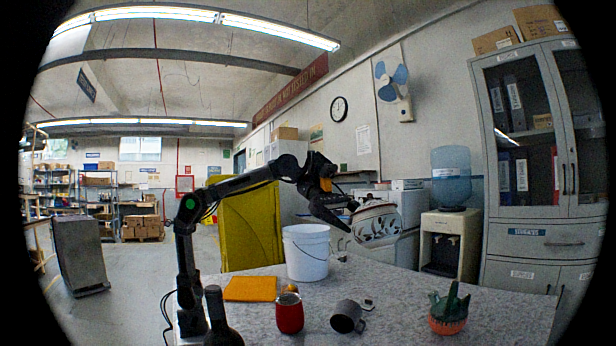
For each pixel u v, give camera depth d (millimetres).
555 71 527
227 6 2231
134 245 3691
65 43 836
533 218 696
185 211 535
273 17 2576
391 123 1975
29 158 3223
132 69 3125
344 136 2557
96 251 1666
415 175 1768
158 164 6438
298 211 3100
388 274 1044
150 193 6278
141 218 4062
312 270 1009
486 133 899
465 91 1349
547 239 613
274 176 588
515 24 894
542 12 486
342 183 2595
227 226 2026
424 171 1693
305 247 1004
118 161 5746
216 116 6660
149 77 3591
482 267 890
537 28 565
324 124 2897
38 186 3619
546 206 637
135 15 1202
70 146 4508
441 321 484
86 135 4154
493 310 537
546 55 548
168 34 2502
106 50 1817
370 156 2214
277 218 2239
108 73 2952
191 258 564
